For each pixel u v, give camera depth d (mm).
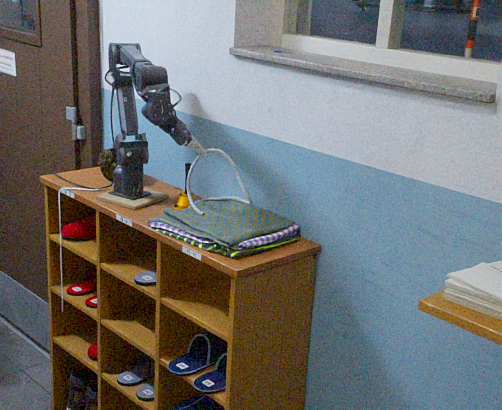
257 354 1967
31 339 3292
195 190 2363
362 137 1840
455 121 1648
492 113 1583
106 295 2348
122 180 2248
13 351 3218
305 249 1966
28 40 2802
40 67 2791
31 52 2817
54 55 2703
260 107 2081
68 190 2335
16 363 3129
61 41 2650
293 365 2085
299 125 1986
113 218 2285
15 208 3167
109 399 2474
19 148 3037
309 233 2032
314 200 1996
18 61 2903
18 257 3235
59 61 2686
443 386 1804
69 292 2504
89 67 2593
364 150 1843
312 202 2003
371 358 1953
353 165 1877
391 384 1921
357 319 1963
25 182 3056
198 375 2076
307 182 2003
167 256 2068
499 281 1473
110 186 2319
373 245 1878
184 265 2120
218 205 2177
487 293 1425
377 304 1904
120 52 2166
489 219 1632
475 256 1674
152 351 2186
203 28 2193
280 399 2087
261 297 1916
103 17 2552
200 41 2214
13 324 3398
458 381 1770
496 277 1490
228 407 1950
